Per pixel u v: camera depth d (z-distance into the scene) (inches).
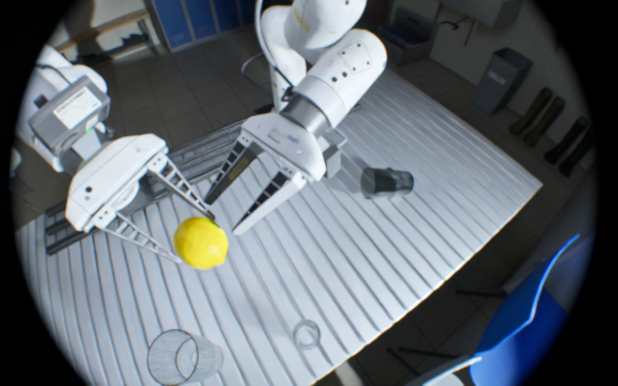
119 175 10.81
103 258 22.22
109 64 107.45
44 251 22.39
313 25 11.14
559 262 32.87
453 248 22.64
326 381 41.56
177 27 101.80
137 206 24.33
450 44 93.10
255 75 95.88
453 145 29.96
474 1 64.32
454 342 44.28
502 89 73.13
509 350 28.48
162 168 12.47
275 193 11.58
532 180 26.80
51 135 6.97
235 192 26.42
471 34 84.11
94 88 7.93
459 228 23.65
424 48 98.01
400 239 23.16
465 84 92.31
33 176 44.61
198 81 94.65
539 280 20.85
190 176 26.71
